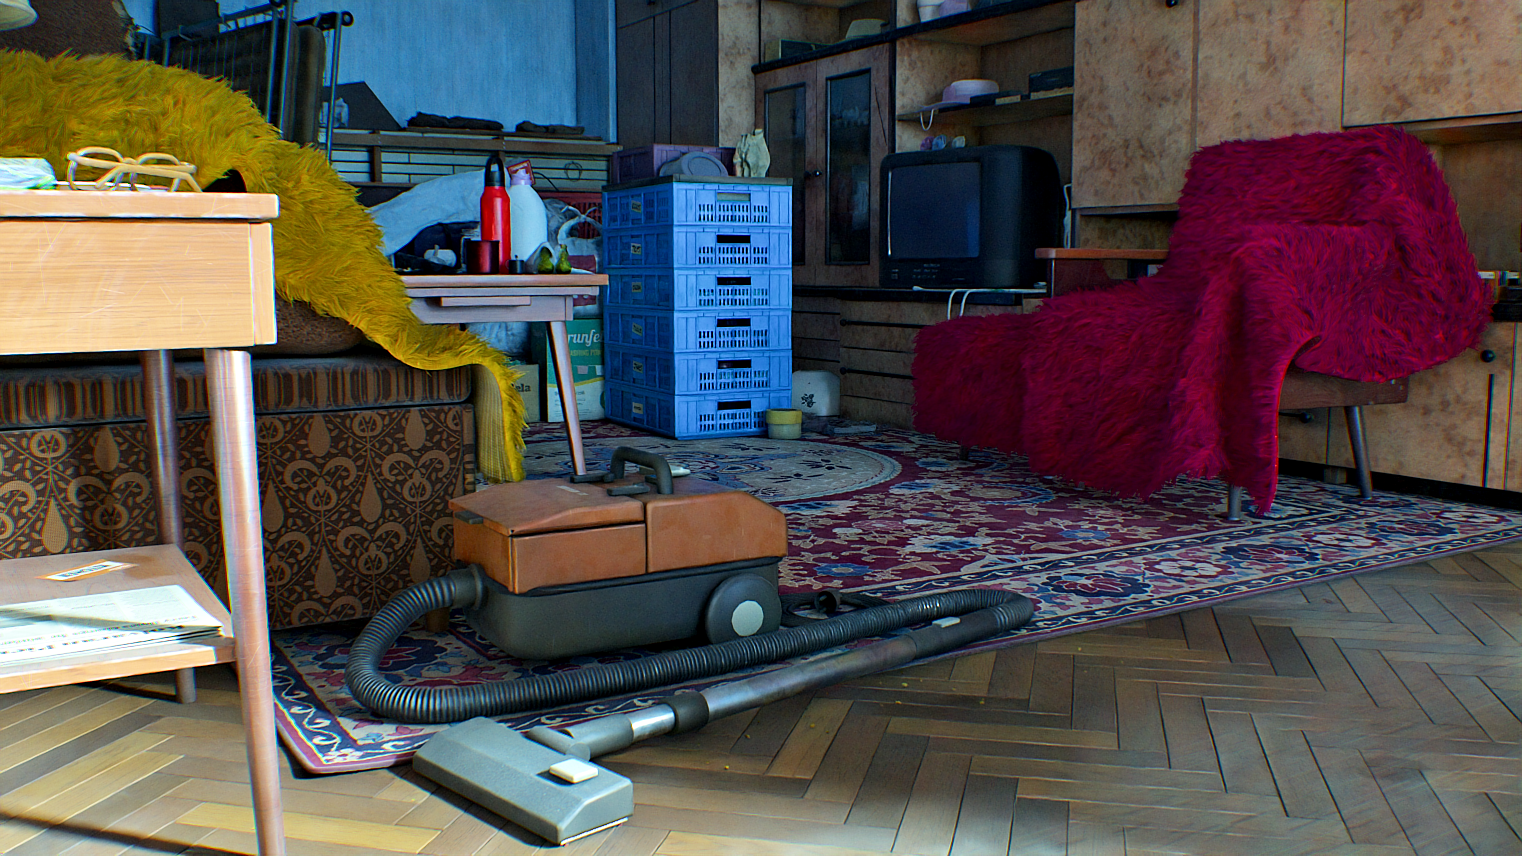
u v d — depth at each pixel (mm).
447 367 1756
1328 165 2919
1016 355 3230
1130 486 2781
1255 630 1920
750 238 4047
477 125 5646
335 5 5666
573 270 3206
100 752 1422
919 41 4599
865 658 1656
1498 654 1782
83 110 1578
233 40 4520
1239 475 2640
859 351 4480
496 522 1624
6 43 2459
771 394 4137
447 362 1755
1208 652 1807
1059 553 2416
